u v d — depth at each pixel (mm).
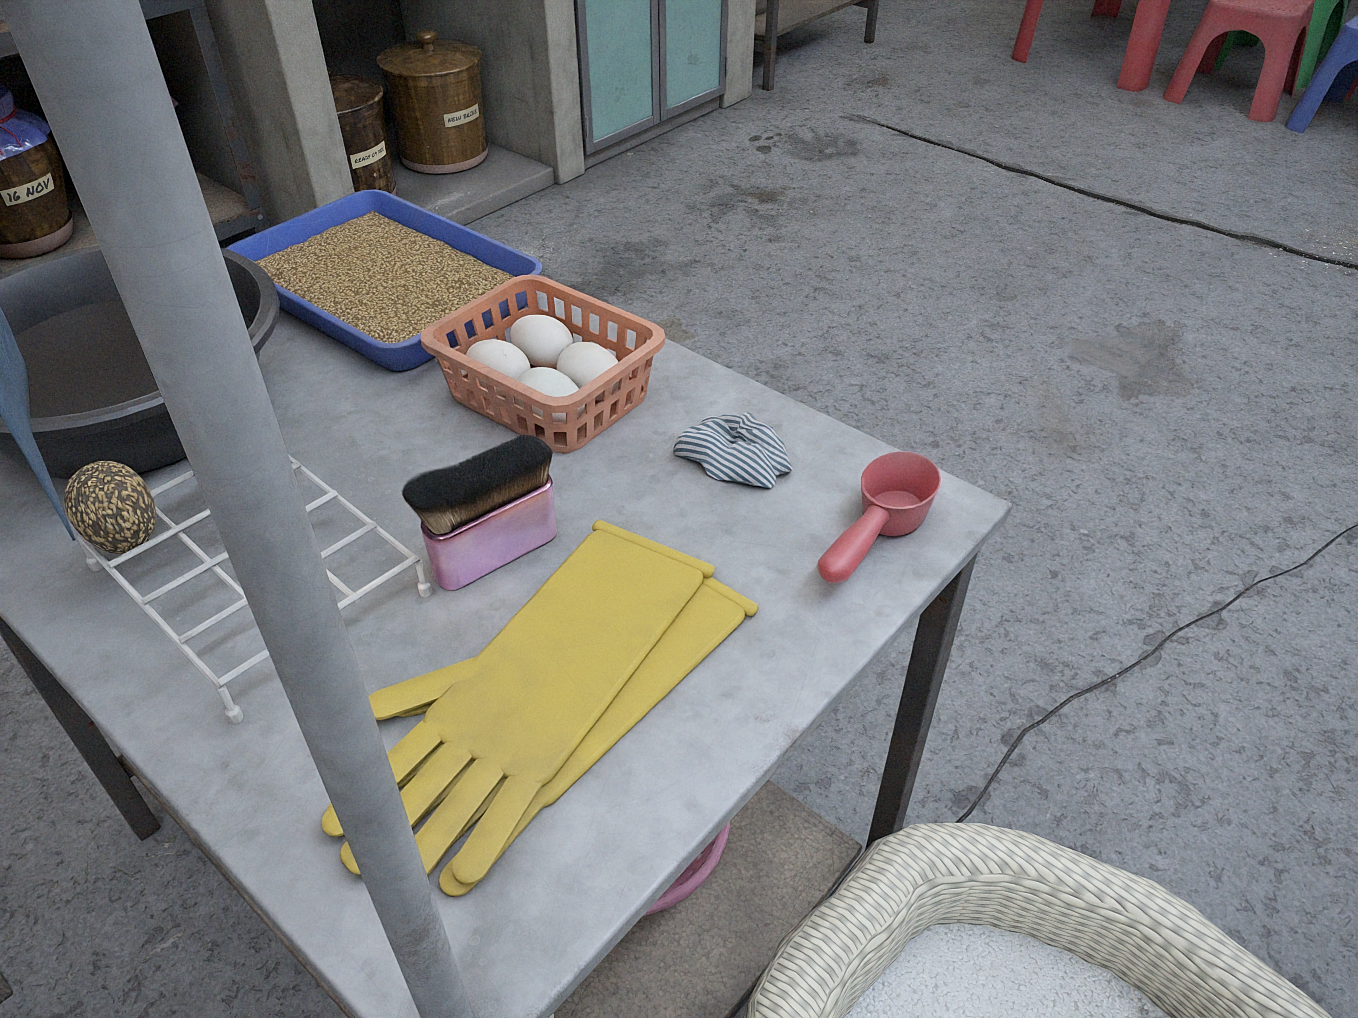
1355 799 1252
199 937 1131
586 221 2385
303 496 769
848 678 640
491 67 2467
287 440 819
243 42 1903
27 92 2047
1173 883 1172
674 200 2463
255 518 249
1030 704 1359
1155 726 1332
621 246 2295
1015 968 655
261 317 795
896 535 728
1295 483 1686
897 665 1409
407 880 373
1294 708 1352
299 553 264
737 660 650
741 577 704
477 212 2379
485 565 699
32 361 823
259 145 2068
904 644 1437
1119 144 2692
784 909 1006
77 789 1271
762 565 713
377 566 714
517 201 2463
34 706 1365
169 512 756
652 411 845
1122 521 1621
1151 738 1319
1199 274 2191
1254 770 1283
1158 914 616
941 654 849
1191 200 2450
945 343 1999
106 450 741
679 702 626
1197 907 1151
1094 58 3171
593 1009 937
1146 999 642
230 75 1999
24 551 726
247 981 1096
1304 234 2321
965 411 1836
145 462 773
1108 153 2651
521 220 2390
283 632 277
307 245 1020
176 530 691
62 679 642
